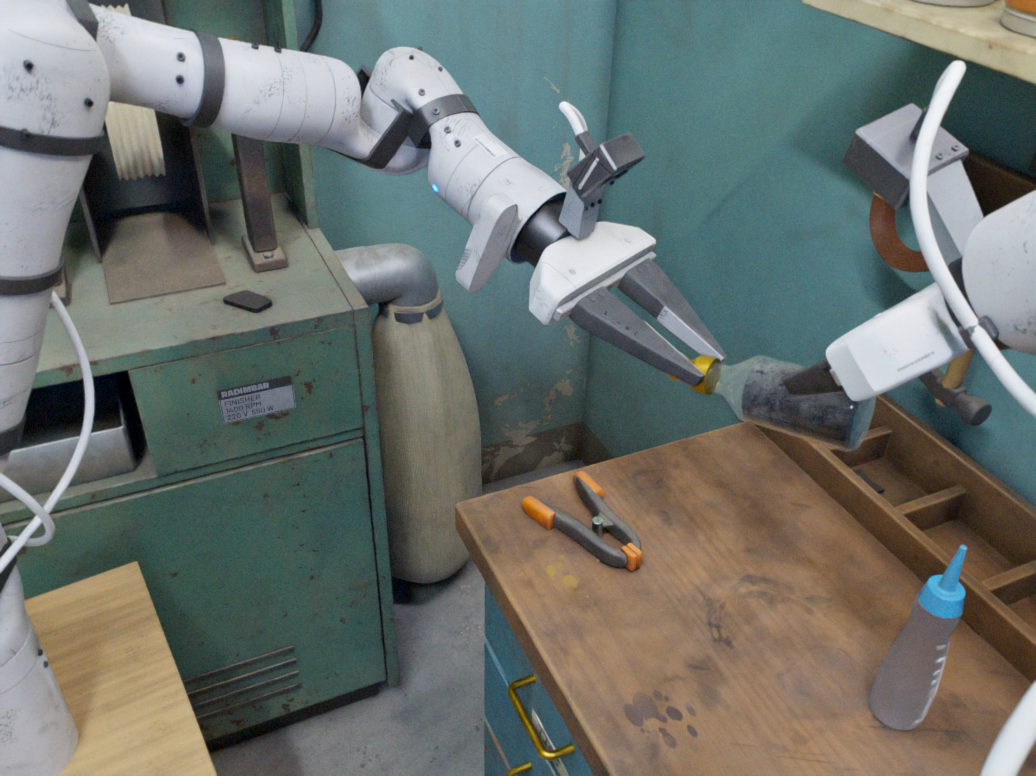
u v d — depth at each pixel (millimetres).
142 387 1059
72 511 1111
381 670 1514
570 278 702
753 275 1389
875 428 1171
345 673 1480
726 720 866
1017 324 419
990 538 1061
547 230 731
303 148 1231
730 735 853
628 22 1549
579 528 1041
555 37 1558
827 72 1157
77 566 1155
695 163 1463
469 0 1463
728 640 944
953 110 998
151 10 1170
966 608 965
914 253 993
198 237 1260
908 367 465
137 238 1254
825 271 1242
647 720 864
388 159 787
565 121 1654
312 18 1379
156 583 1221
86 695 982
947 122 1009
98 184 1257
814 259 1257
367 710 1583
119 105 968
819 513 1104
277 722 1537
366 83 806
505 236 722
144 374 1051
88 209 1160
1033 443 1000
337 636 1425
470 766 1501
